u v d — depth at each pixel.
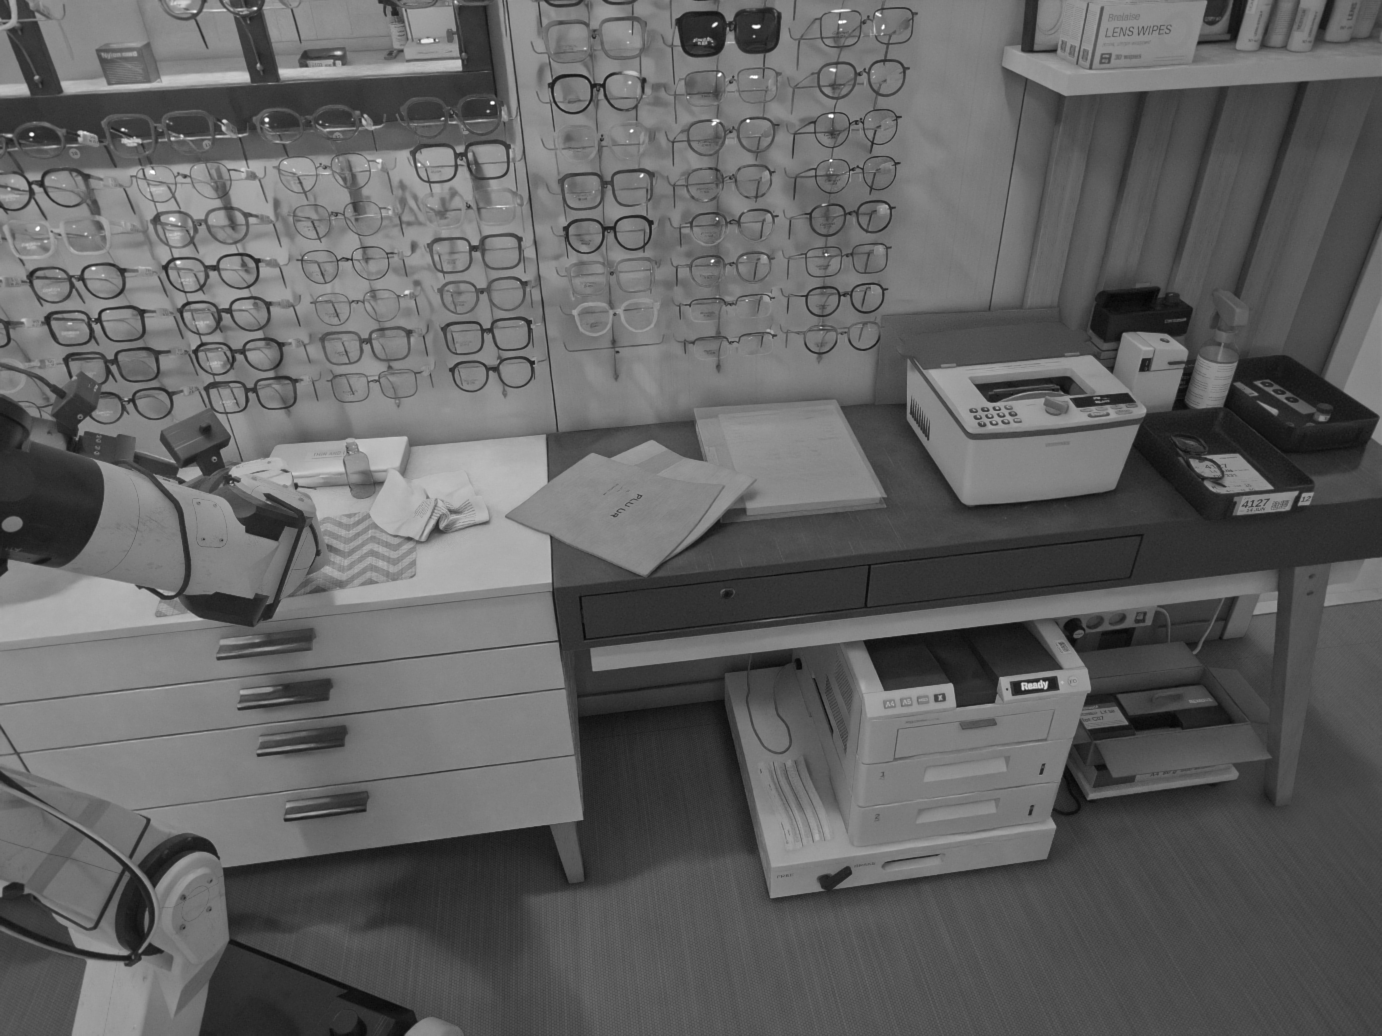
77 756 1.448
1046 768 1.693
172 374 1.575
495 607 1.398
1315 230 1.714
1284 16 1.372
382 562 1.428
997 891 1.808
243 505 0.852
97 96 1.314
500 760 1.578
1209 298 1.763
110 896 1.103
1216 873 1.827
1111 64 1.306
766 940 1.741
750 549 1.433
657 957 1.720
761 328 1.673
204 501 0.825
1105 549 1.479
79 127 1.332
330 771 1.539
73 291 1.479
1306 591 1.598
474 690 1.483
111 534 0.745
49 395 1.566
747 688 2.090
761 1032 1.608
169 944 1.157
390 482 1.546
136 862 1.136
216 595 0.851
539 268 1.560
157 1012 1.211
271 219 1.424
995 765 1.682
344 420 1.663
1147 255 1.696
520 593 1.387
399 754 1.539
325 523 1.514
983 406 1.445
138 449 1.641
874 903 1.795
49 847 0.990
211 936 1.210
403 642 1.411
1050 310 1.697
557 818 1.680
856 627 1.557
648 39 1.391
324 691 1.416
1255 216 1.683
